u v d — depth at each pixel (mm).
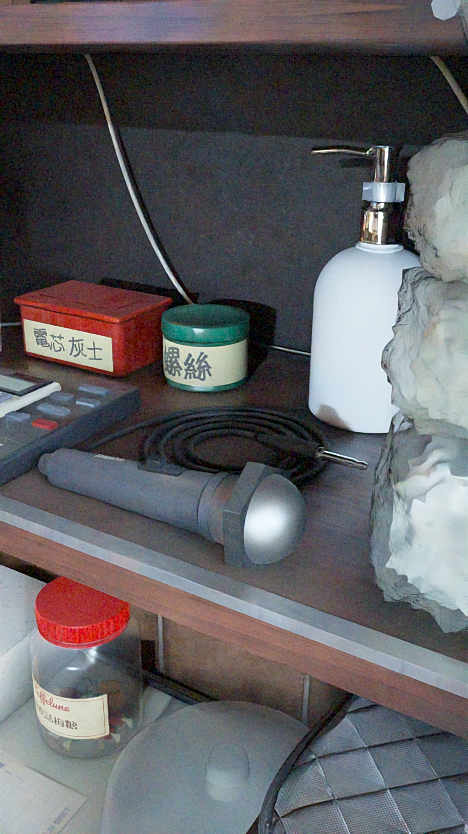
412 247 649
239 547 395
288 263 711
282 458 537
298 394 641
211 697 768
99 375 674
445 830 321
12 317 823
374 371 552
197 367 632
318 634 375
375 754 356
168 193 751
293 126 666
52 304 676
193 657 762
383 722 374
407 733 368
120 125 754
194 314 658
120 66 732
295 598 396
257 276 732
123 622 674
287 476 426
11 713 743
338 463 510
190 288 775
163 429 569
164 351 651
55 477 470
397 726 372
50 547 458
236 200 717
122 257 805
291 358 711
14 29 353
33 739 718
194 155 724
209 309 671
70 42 341
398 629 375
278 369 693
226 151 706
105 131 765
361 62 621
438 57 576
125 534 448
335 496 490
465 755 356
